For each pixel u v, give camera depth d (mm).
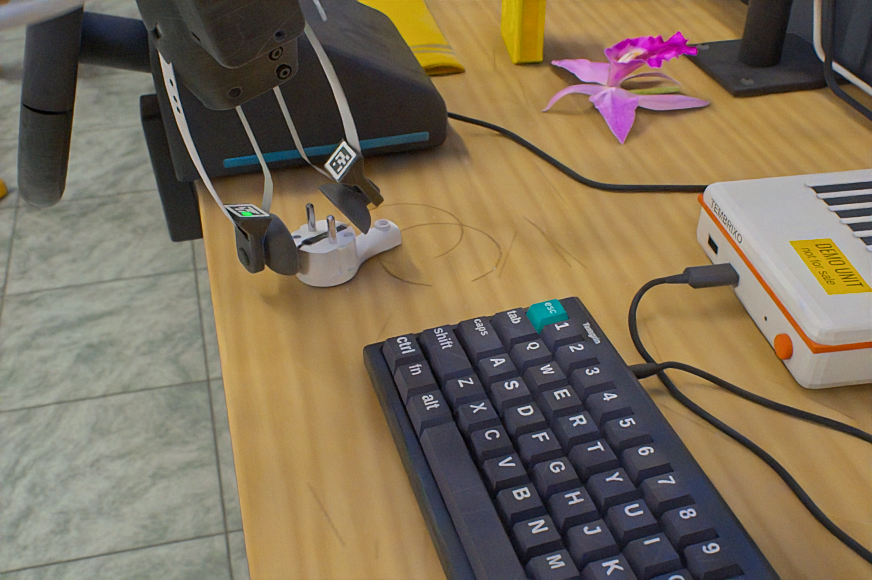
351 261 586
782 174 683
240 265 606
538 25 819
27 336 1716
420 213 651
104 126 2375
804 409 492
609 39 886
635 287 579
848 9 811
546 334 505
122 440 1503
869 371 489
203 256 1908
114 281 1846
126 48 682
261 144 677
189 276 1854
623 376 482
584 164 700
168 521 1371
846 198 561
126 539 1347
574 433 445
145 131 720
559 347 492
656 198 660
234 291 584
